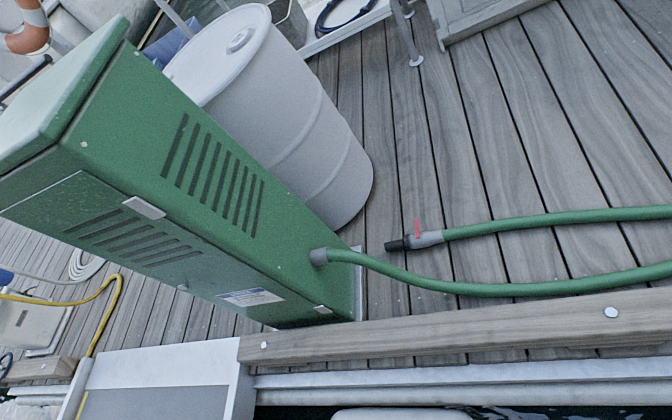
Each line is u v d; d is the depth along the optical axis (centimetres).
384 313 112.4
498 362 91.8
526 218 101.4
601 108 110.5
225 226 70.7
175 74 107.1
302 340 107.3
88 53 53.1
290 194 96.3
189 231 65.5
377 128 158.0
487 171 119.4
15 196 57.9
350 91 182.6
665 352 76.0
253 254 76.3
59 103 46.5
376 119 161.4
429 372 100.6
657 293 71.4
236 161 78.7
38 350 204.7
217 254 73.0
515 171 114.3
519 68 134.7
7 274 193.2
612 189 97.2
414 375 102.2
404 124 150.6
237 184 77.3
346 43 209.2
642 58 112.1
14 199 58.6
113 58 57.3
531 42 138.5
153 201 57.9
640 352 77.9
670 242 85.0
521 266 99.0
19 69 218.6
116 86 56.3
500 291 95.2
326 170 115.4
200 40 110.9
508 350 90.5
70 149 48.0
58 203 58.5
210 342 143.0
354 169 126.0
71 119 49.2
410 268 115.6
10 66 214.6
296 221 95.7
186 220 62.9
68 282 215.7
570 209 100.1
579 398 85.4
